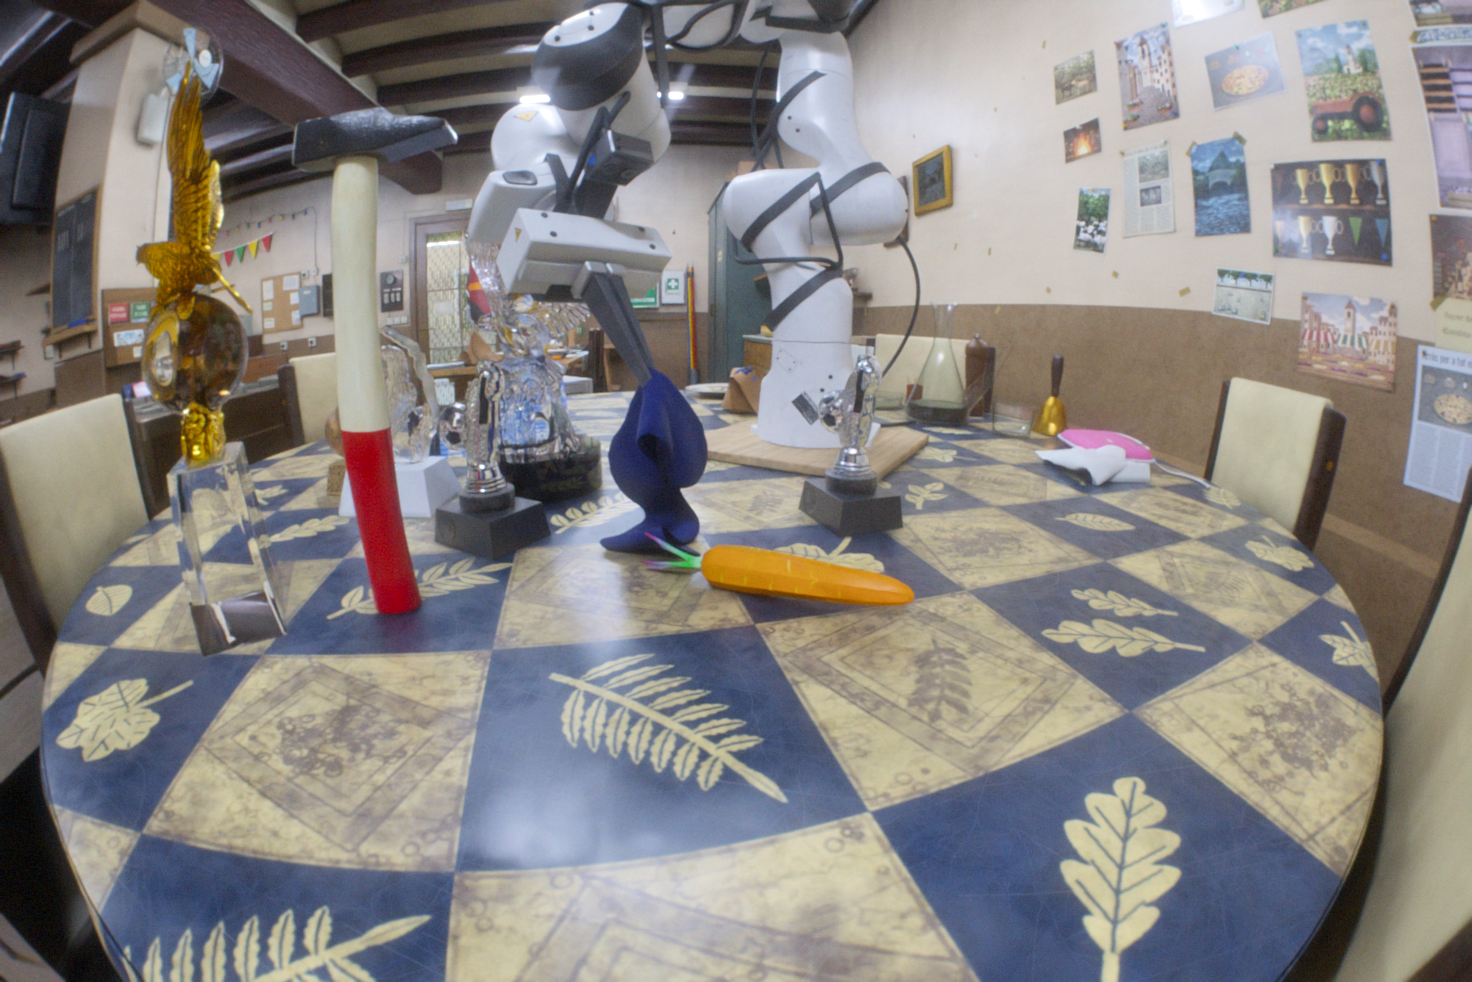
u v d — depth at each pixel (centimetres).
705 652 30.5
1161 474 70.4
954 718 24.4
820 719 24.9
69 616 23.0
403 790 18.5
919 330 223.6
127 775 13.6
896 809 19.2
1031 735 22.6
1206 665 25.7
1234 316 81.7
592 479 59.0
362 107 279.2
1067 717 23.5
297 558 39.2
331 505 52.9
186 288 22.9
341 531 45.7
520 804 18.9
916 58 191.1
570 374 307.2
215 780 15.8
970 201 174.2
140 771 14.2
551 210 43.1
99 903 7.1
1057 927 12.9
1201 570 38.4
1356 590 56.5
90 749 13.6
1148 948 10.9
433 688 25.5
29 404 260.5
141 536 39.8
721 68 337.5
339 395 28.0
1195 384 94.6
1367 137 40.5
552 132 45.3
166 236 132.0
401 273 484.3
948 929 13.7
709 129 461.8
